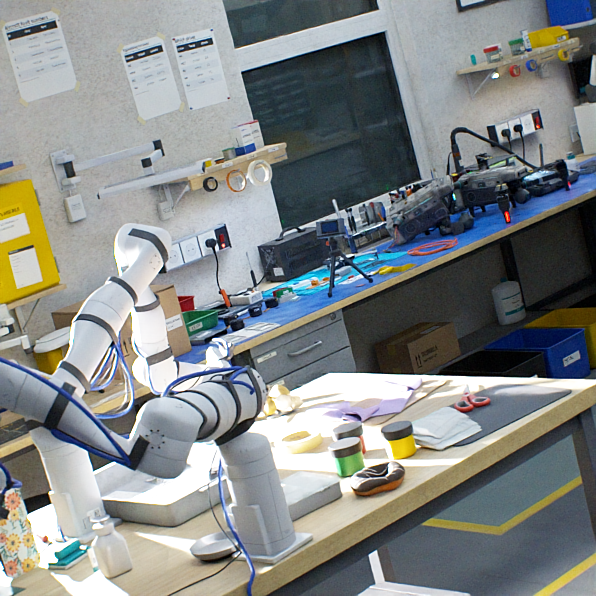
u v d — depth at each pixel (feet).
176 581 8.699
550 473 17.198
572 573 14.287
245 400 8.263
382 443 10.334
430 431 10.008
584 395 10.300
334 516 9.110
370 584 15.381
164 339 10.896
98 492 10.018
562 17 23.498
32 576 9.446
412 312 21.717
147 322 10.769
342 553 9.011
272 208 20.111
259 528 8.607
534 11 23.595
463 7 22.490
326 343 17.371
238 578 8.490
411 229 19.834
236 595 8.352
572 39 22.913
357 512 9.072
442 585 14.859
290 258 19.604
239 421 8.211
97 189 18.365
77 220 18.174
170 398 7.384
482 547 15.566
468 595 11.453
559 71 23.940
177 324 16.663
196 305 19.279
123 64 18.643
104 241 18.414
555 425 10.099
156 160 17.623
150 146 18.085
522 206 20.540
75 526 9.890
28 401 7.144
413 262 18.543
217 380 8.093
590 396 10.341
